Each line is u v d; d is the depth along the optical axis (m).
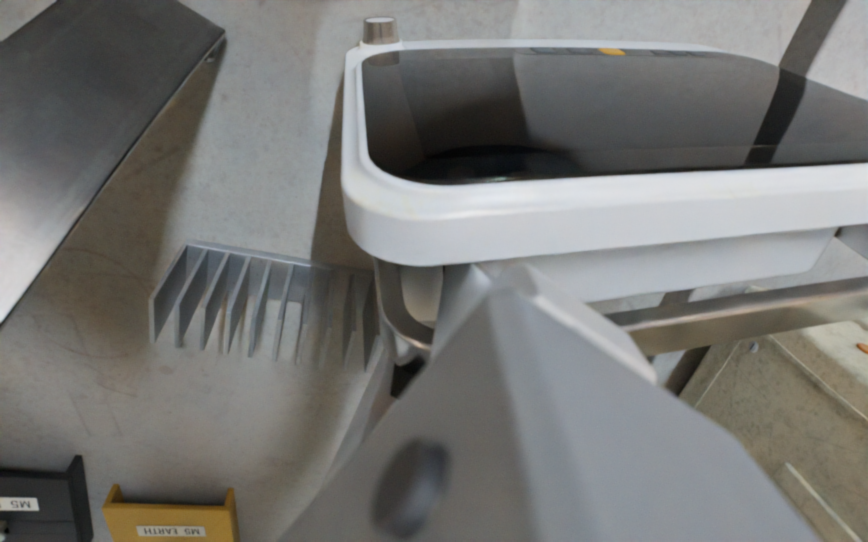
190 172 0.192
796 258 0.137
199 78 0.174
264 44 0.172
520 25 0.183
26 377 0.230
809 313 0.102
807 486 0.203
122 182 0.189
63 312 0.215
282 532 0.335
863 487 0.184
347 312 0.210
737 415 0.249
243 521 0.321
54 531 0.271
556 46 0.175
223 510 0.284
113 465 0.273
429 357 0.090
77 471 0.261
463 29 0.181
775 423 0.225
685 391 0.291
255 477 0.297
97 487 0.282
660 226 0.088
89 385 0.239
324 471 0.303
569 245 0.087
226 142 0.188
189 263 0.206
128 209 0.195
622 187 0.085
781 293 0.100
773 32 0.199
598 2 0.182
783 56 0.226
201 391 0.253
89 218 0.194
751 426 0.239
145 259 0.208
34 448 0.257
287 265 0.215
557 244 0.087
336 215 0.213
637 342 0.095
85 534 0.290
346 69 0.147
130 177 0.188
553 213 0.082
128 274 0.210
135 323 0.224
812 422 0.207
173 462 0.279
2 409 0.238
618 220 0.085
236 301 0.182
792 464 0.213
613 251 0.122
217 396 0.256
